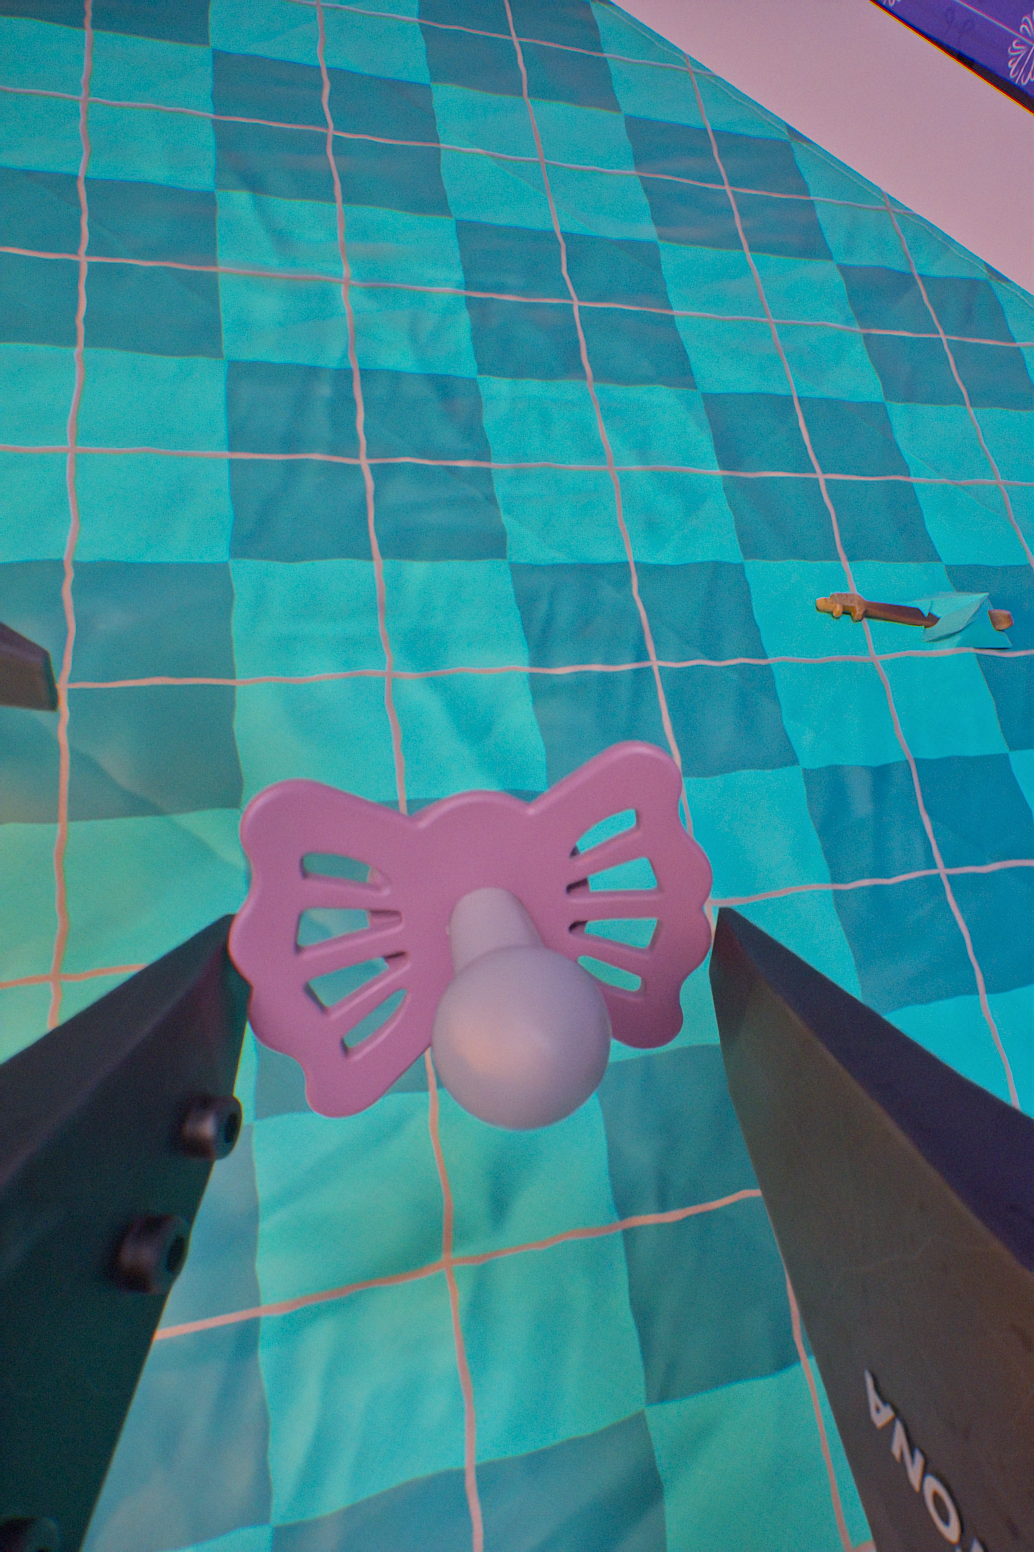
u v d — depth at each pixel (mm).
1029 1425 55
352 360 310
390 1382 203
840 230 409
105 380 282
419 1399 203
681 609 304
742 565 319
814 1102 79
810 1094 80
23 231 296
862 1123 71
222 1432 192
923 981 274
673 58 427
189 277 306
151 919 226
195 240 313
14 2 334
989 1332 58
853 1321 76
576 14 421
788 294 382
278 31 364
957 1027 271
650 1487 208
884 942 276
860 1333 75
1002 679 329
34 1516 60
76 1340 64
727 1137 242
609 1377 214
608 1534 202
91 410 277
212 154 330
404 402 308
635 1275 224
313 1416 197
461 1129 226
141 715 245
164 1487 186
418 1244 214
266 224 324
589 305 349
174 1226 71
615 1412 211
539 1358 212
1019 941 288
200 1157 79
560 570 298
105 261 300
